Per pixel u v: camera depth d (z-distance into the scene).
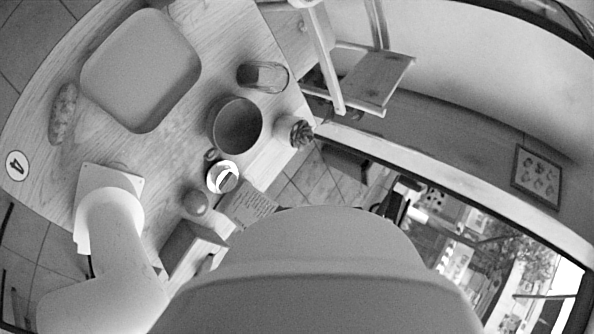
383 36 0.703
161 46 0.299
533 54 0.384
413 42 0.828
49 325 0.080
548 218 0.474
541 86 0.435
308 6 0.398
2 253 0.394
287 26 0.662
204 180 0.478
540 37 0.305
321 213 0.070
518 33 0.386
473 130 0.854
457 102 0.909
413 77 1.007
